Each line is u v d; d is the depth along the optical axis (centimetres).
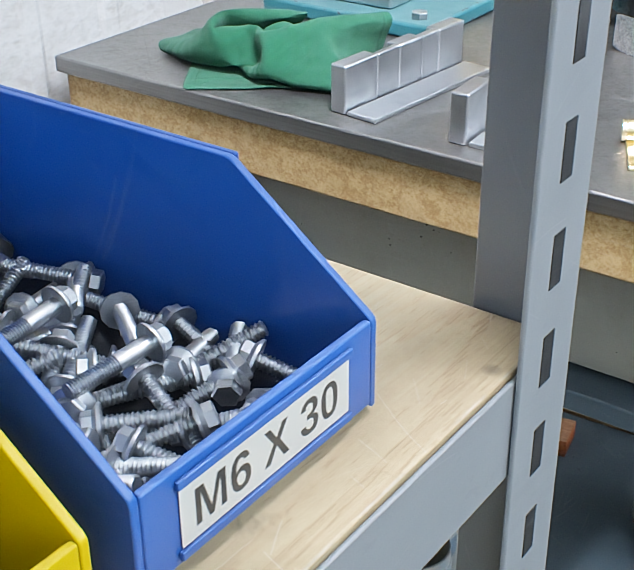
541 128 33.4
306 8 87.9
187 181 36.5
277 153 73.2
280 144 72.7
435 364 38.4
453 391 37.0
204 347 37.1
